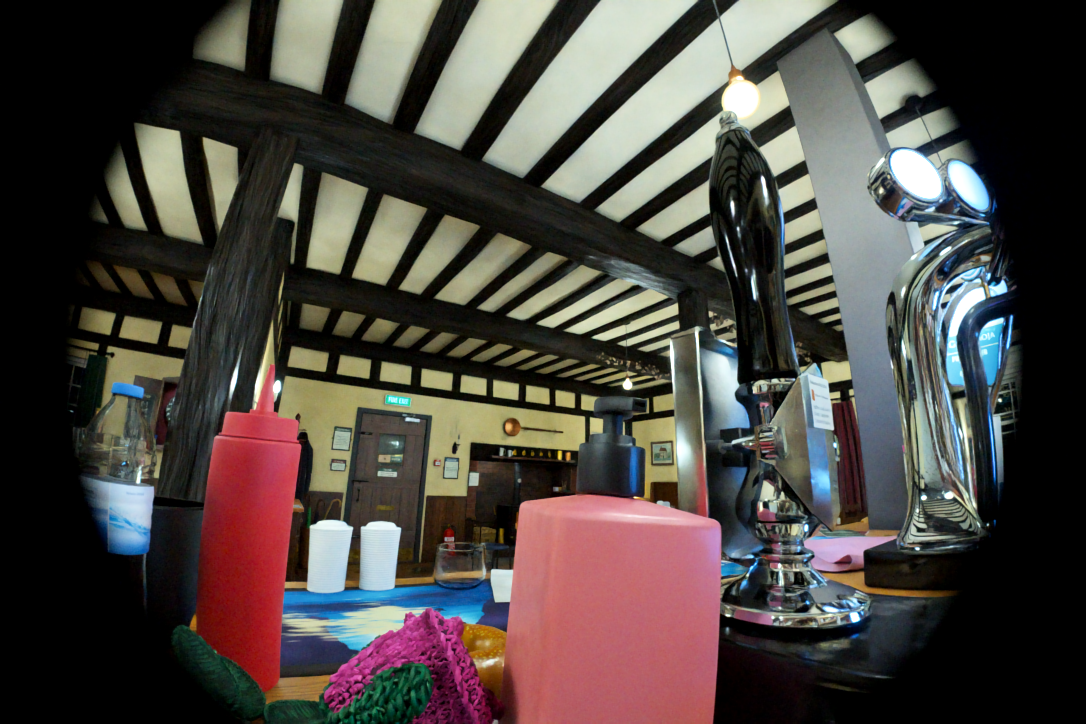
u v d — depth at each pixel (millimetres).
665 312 4485
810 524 238
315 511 5058
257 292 2765
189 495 1356
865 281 1242
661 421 7563
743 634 208
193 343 1466
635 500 192
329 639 311
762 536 253
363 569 476
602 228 2808
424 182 2188
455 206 2388
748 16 1483
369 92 1924
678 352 292
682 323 3335
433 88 1872
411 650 170
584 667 146
